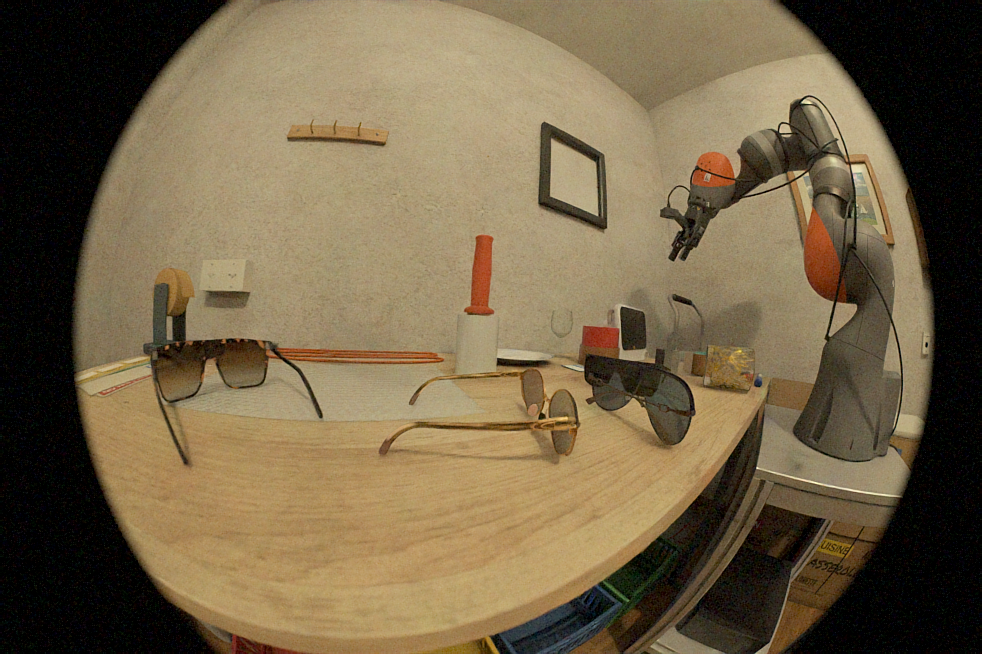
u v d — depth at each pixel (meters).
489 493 0.118
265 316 0.432
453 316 0.655
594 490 0.121
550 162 0.729
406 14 0.415
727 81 0.539
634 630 0.314
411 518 0.091
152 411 0.060
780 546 0.266
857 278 0.122
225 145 0.278
